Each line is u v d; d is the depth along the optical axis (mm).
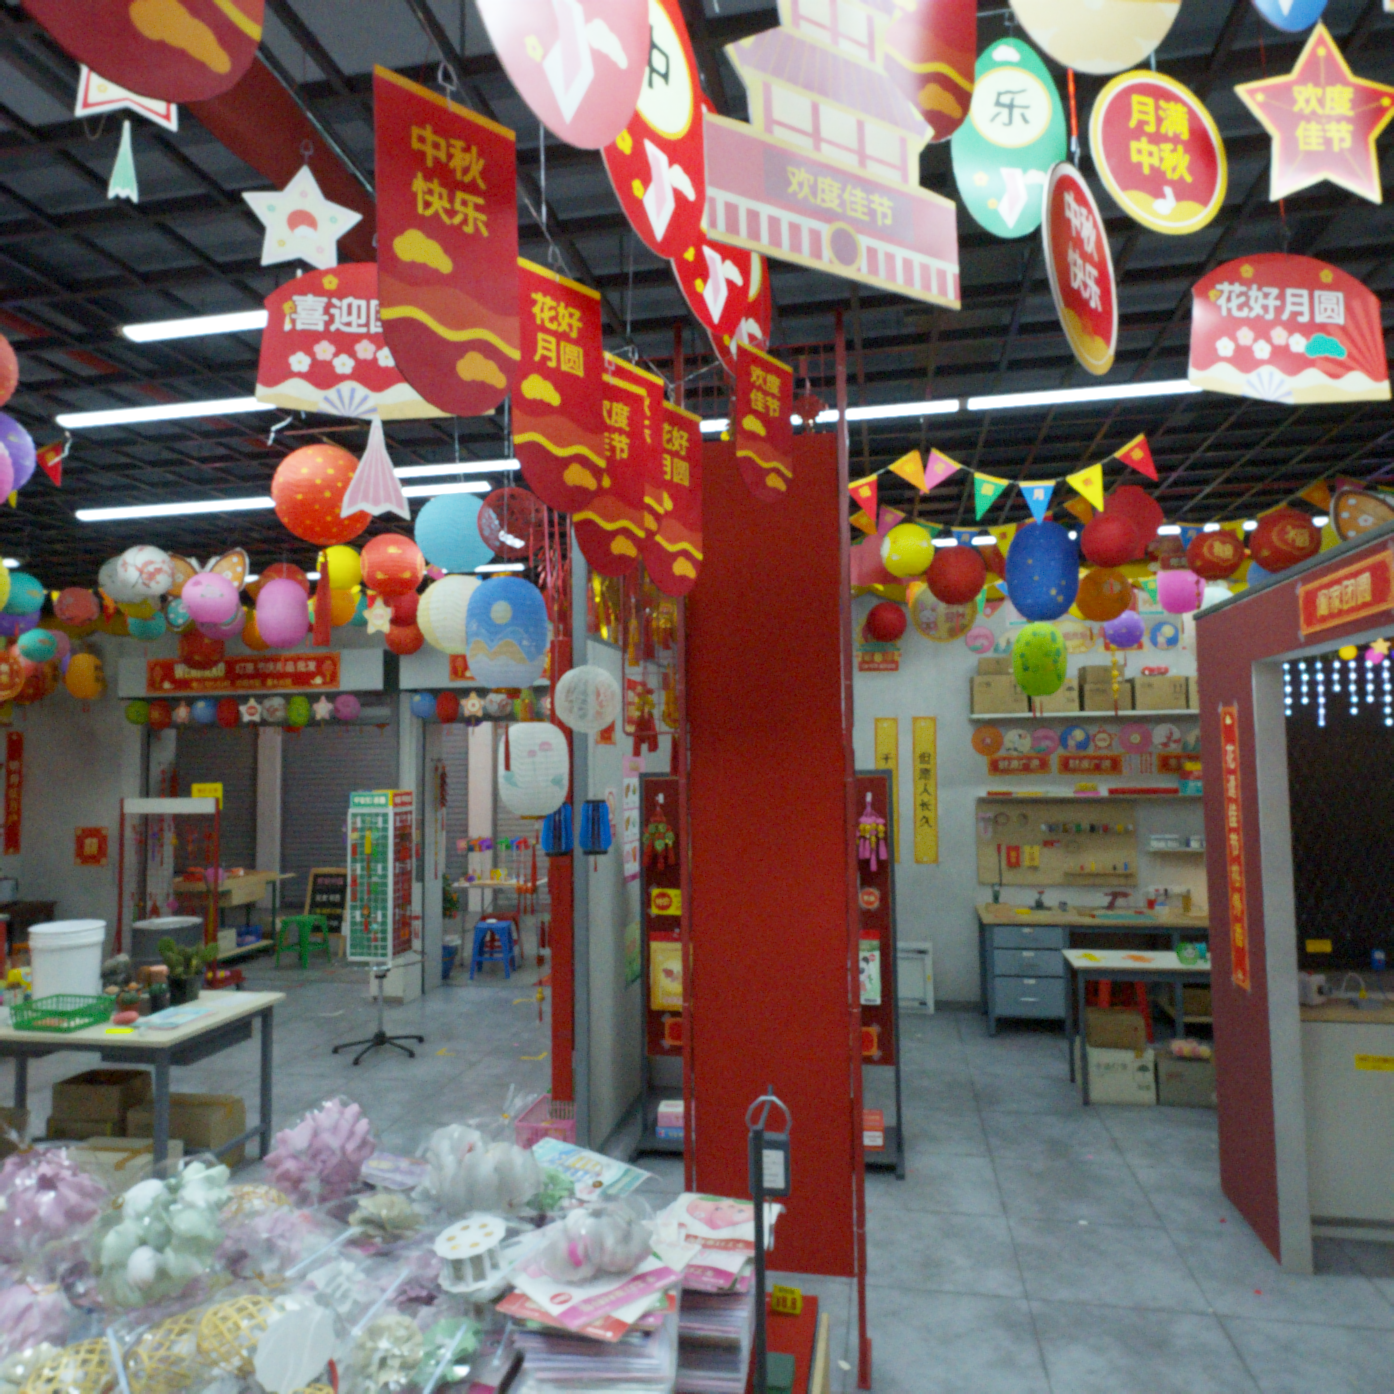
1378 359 1779
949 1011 7049
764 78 873
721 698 3078
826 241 898
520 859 12132
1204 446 4514
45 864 8570
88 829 8507
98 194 4130
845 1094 2935
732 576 3095
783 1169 1479
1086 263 1408
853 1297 3331
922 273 960
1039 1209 3957
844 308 3093
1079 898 6935
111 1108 4438
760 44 873
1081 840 6933
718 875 3047
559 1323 1404
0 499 2700
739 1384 1713
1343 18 3232
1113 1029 5187
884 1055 4511
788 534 3069
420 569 5361
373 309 1884
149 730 8444
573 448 1395
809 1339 1867
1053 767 7021
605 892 4774
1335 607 2902
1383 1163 3632
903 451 4575
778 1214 2952
